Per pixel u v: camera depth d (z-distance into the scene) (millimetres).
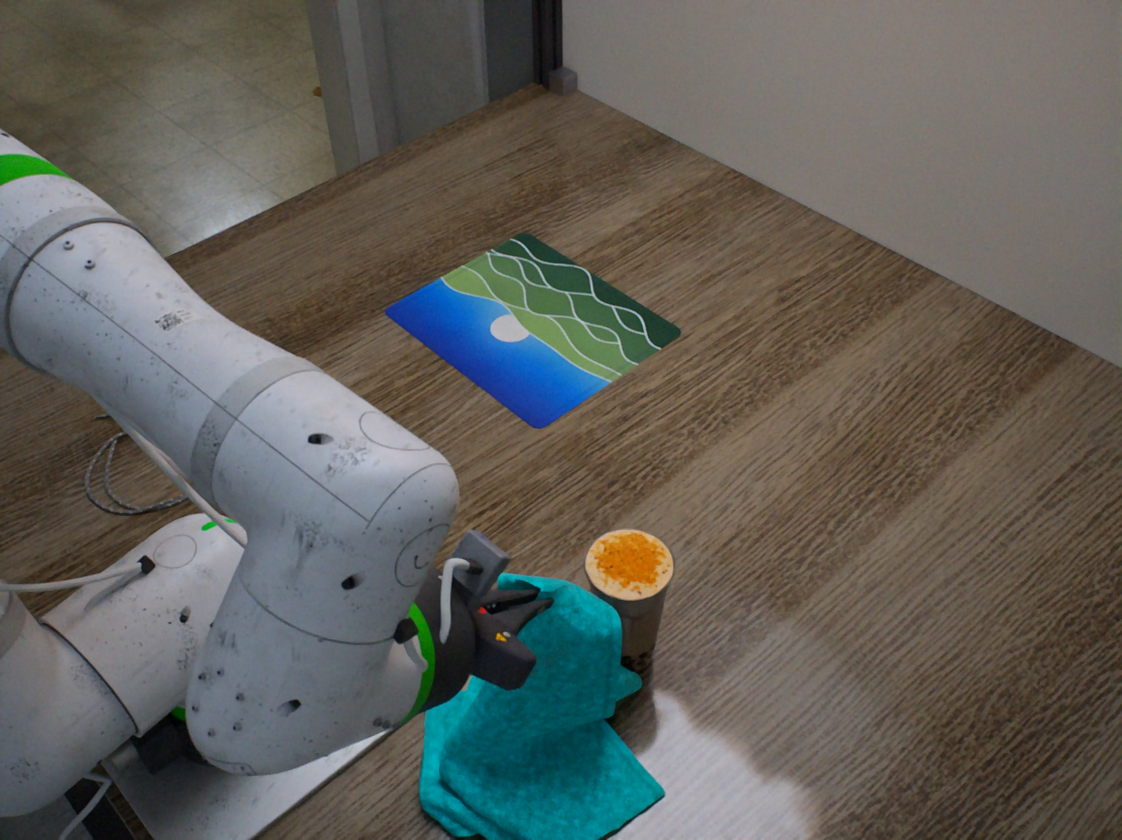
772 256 1686
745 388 1484
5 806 888
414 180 1853
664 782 1093
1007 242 1530
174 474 800
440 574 867
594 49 1962
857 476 1369
